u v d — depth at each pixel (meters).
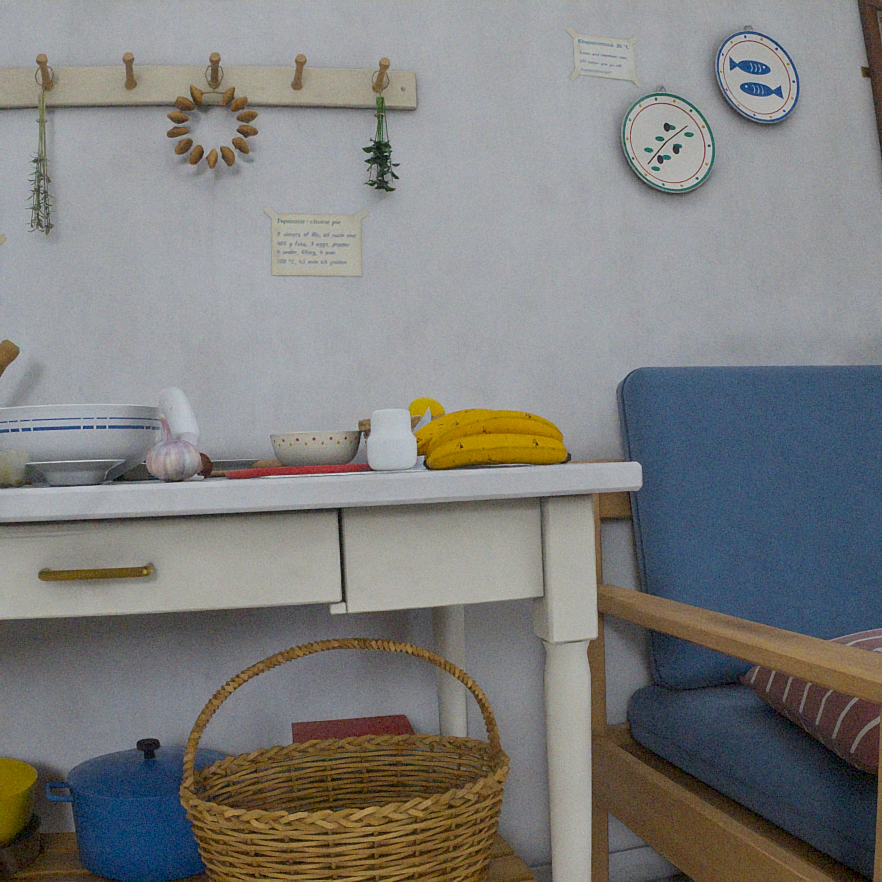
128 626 1.450
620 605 1.371
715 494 1.494
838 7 1.839
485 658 1.591
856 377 1.626
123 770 1.230
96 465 0.897
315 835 0.981
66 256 1.447
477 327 1.610
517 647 1.605
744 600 1.465
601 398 1.660
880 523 1.560
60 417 1.015
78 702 1.424
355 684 1.535
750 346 1.741
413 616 1.563
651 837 1.305
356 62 1.575
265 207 1.529
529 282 1.636
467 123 1.620
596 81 1.685
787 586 1.490
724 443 1.516
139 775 1.214
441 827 1.035
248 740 1.488
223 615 1.487
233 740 1.482
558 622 0.977
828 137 1.811
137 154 1.479
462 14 1.627
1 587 0.846
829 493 1.548
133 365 1.468
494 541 0.975
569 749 0.980
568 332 1.650
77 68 1.443
